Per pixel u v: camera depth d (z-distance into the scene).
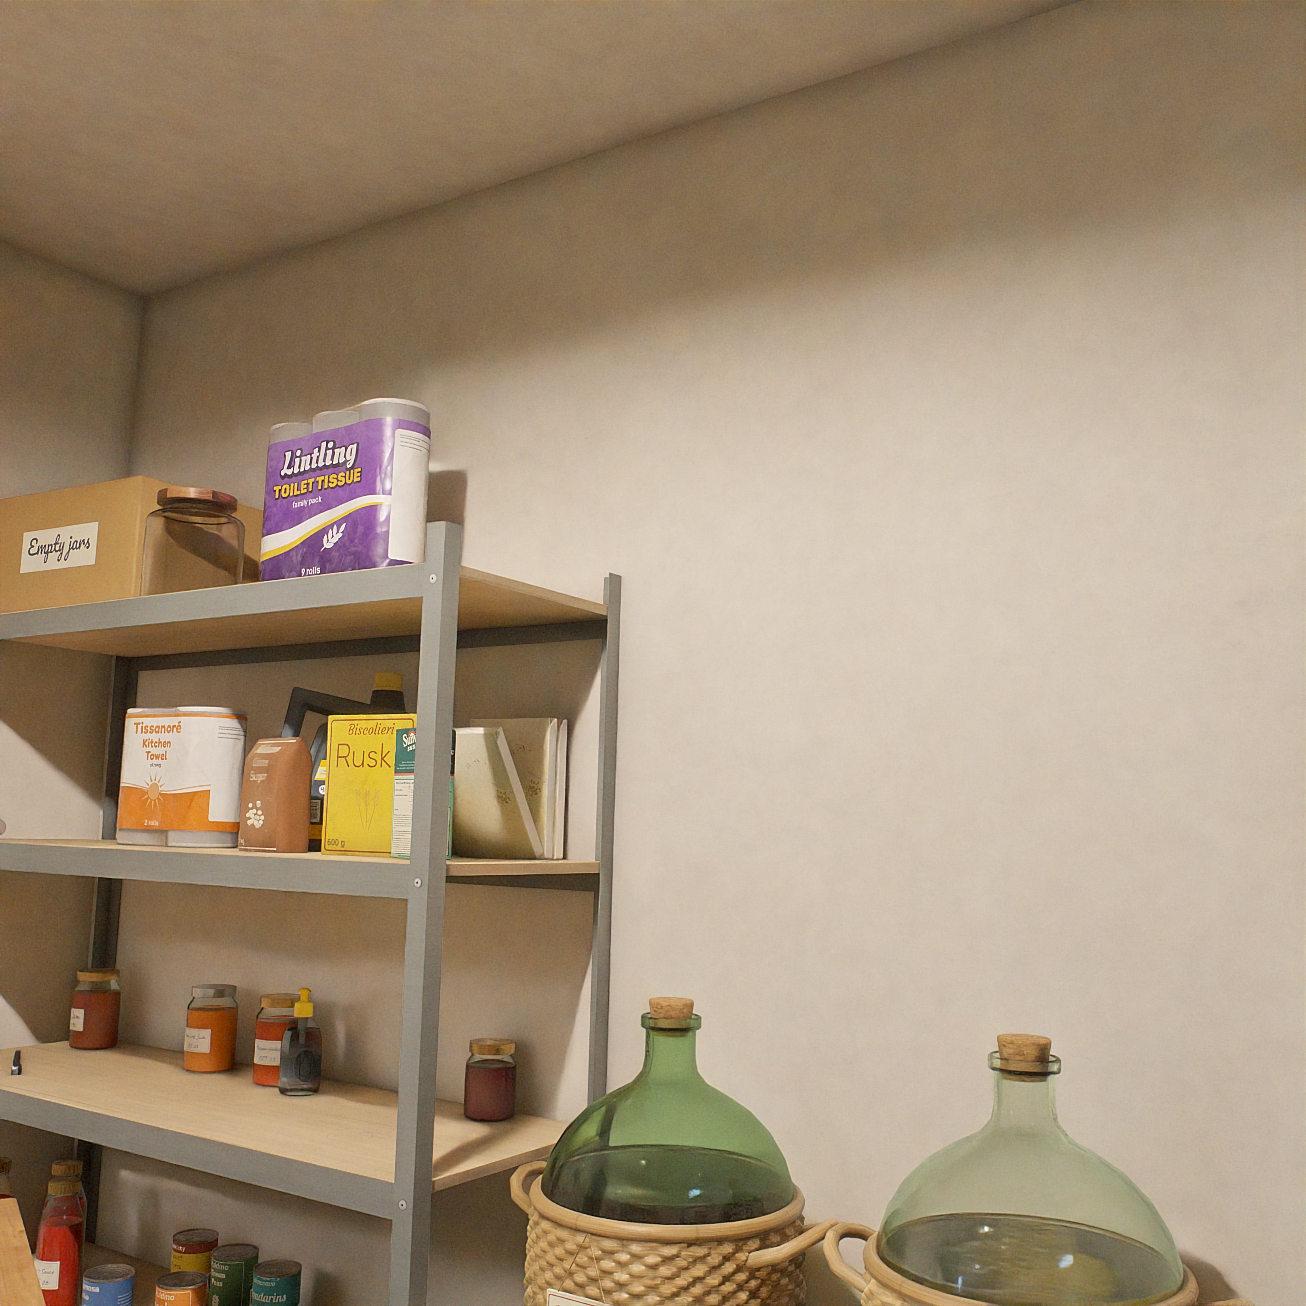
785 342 1.875
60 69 1.910
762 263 1.914
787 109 1.925
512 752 1.967
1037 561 1.633
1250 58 1.568
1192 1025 1.467
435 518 2.208
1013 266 1.700
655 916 1.871
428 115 2.016
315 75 1.914
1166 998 1.485
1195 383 1.555
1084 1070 1.524
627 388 2.021
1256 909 1.446
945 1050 1.617
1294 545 1.473
